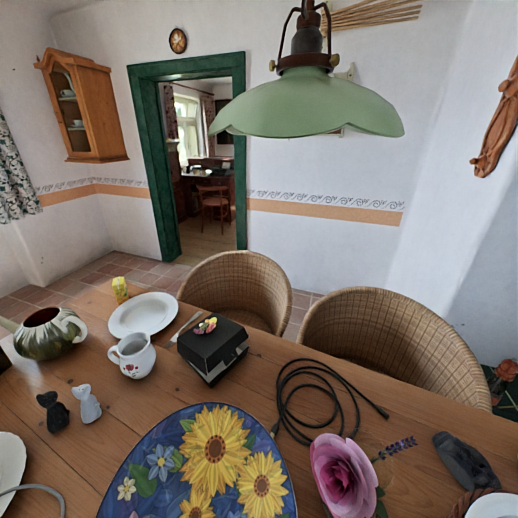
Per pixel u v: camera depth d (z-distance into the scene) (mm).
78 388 544
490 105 931
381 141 1562
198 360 630
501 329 991
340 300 1006
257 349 762
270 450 489
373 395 629
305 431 554
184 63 1780
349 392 633
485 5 1076
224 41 1648
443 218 1168
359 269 1976
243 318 1333
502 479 477
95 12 1883
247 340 795
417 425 564
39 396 523
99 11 1869
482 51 1044
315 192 1847
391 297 948
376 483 297
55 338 691
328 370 695
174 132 3930
